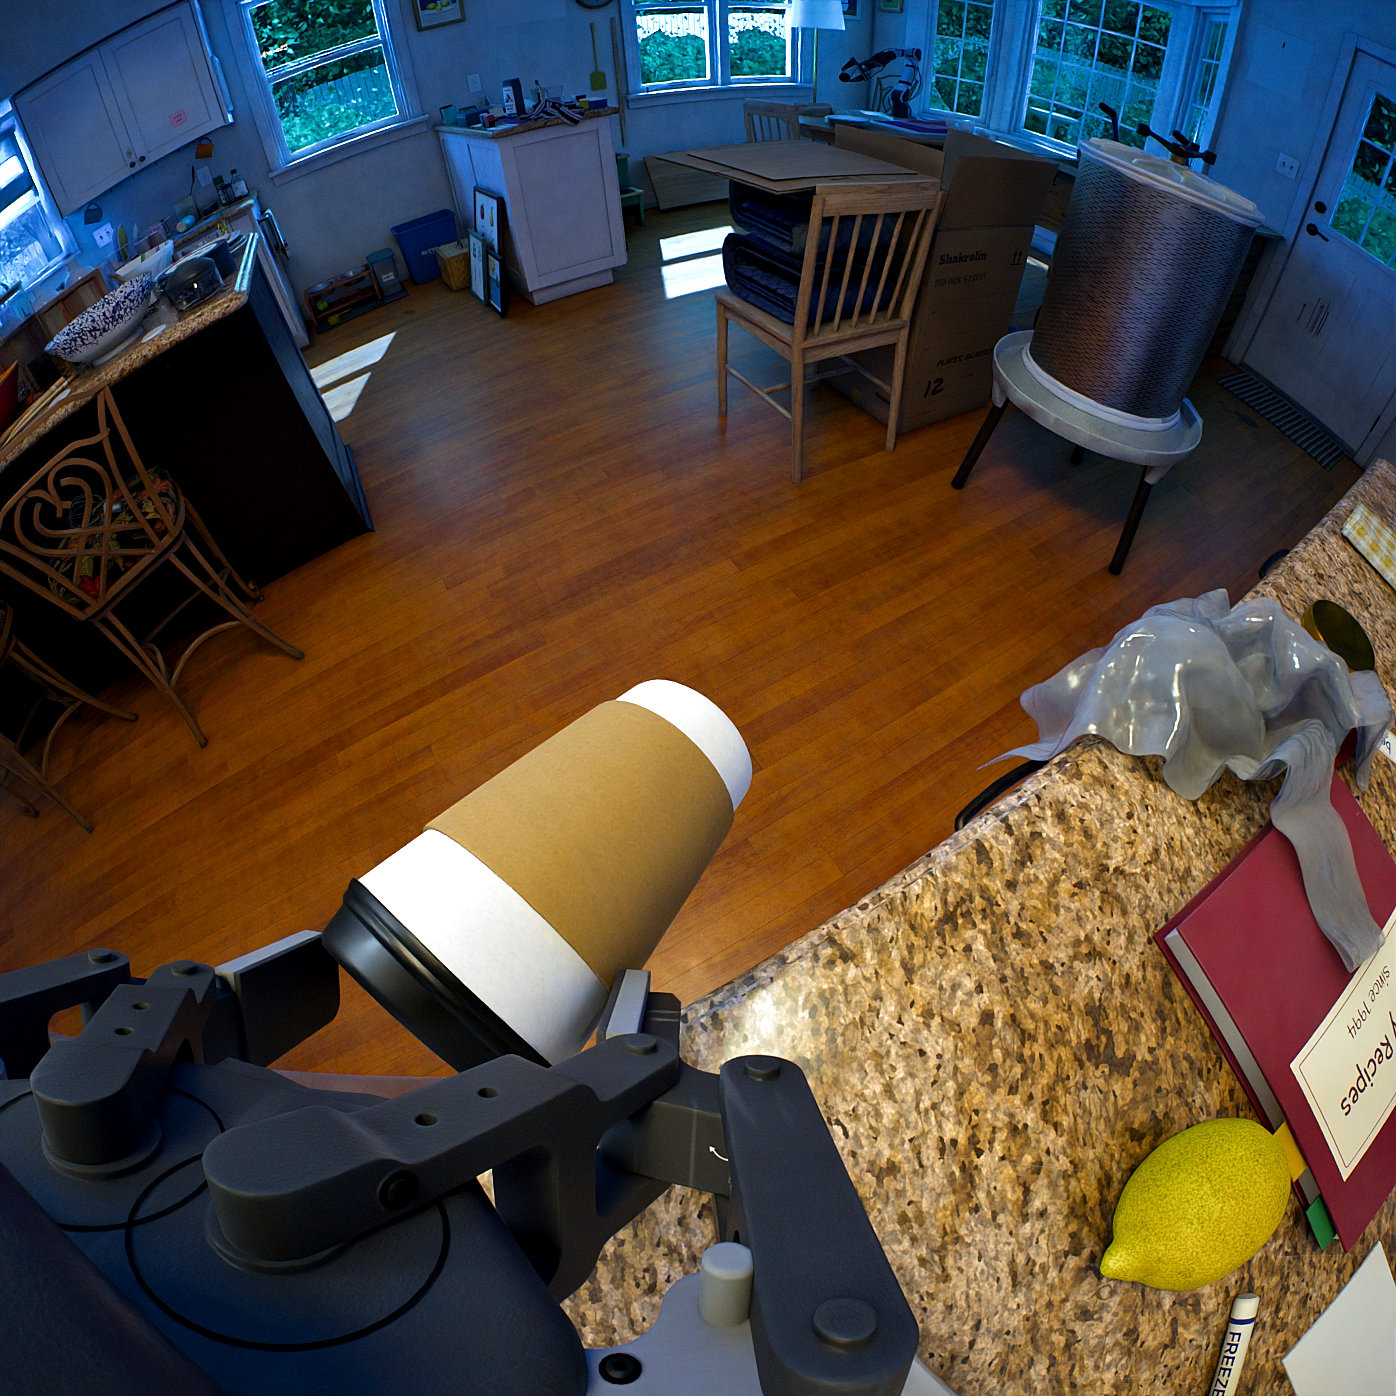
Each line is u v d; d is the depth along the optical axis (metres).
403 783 1.360
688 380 2.158
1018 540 1.689
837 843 1.261
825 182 1.110
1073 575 1.618
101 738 1.462
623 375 2.200
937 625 1.534
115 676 1.559
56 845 1.276
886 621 1.544
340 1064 1.042
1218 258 0.853
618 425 2.019
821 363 2.085
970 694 1.428
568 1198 0.064
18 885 1.204
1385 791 0.307
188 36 1.096
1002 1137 0.239
